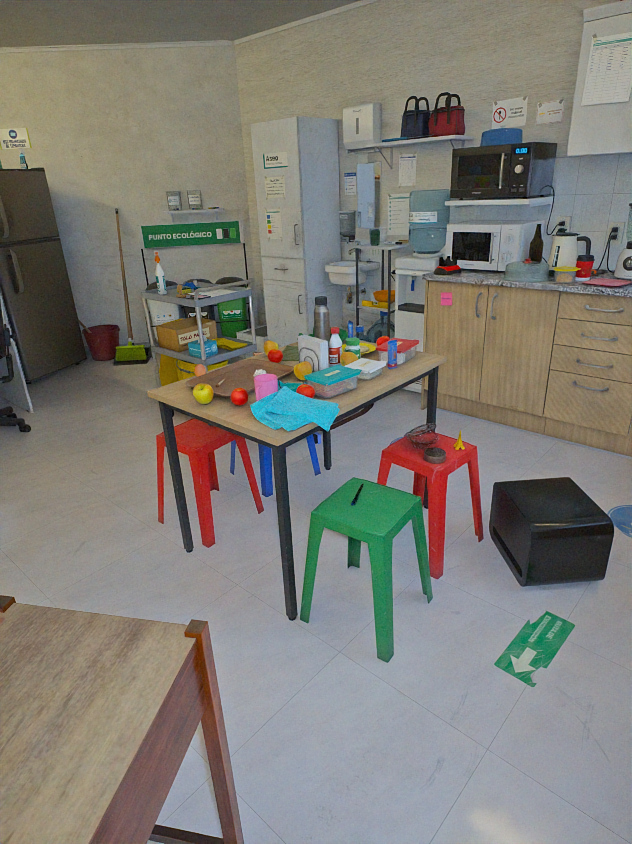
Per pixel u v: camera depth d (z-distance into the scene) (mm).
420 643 1794
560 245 2904
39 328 4433
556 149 3058
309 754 1461
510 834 1262
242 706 1606
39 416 3821
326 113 4024
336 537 2354
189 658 838
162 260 5014
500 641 1787
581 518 1908
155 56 4377
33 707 758
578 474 2755
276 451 1636
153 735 739
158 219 4870
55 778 664
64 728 726
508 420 3288
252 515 2542
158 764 757
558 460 2899
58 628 895
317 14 3792
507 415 3282
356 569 2153
